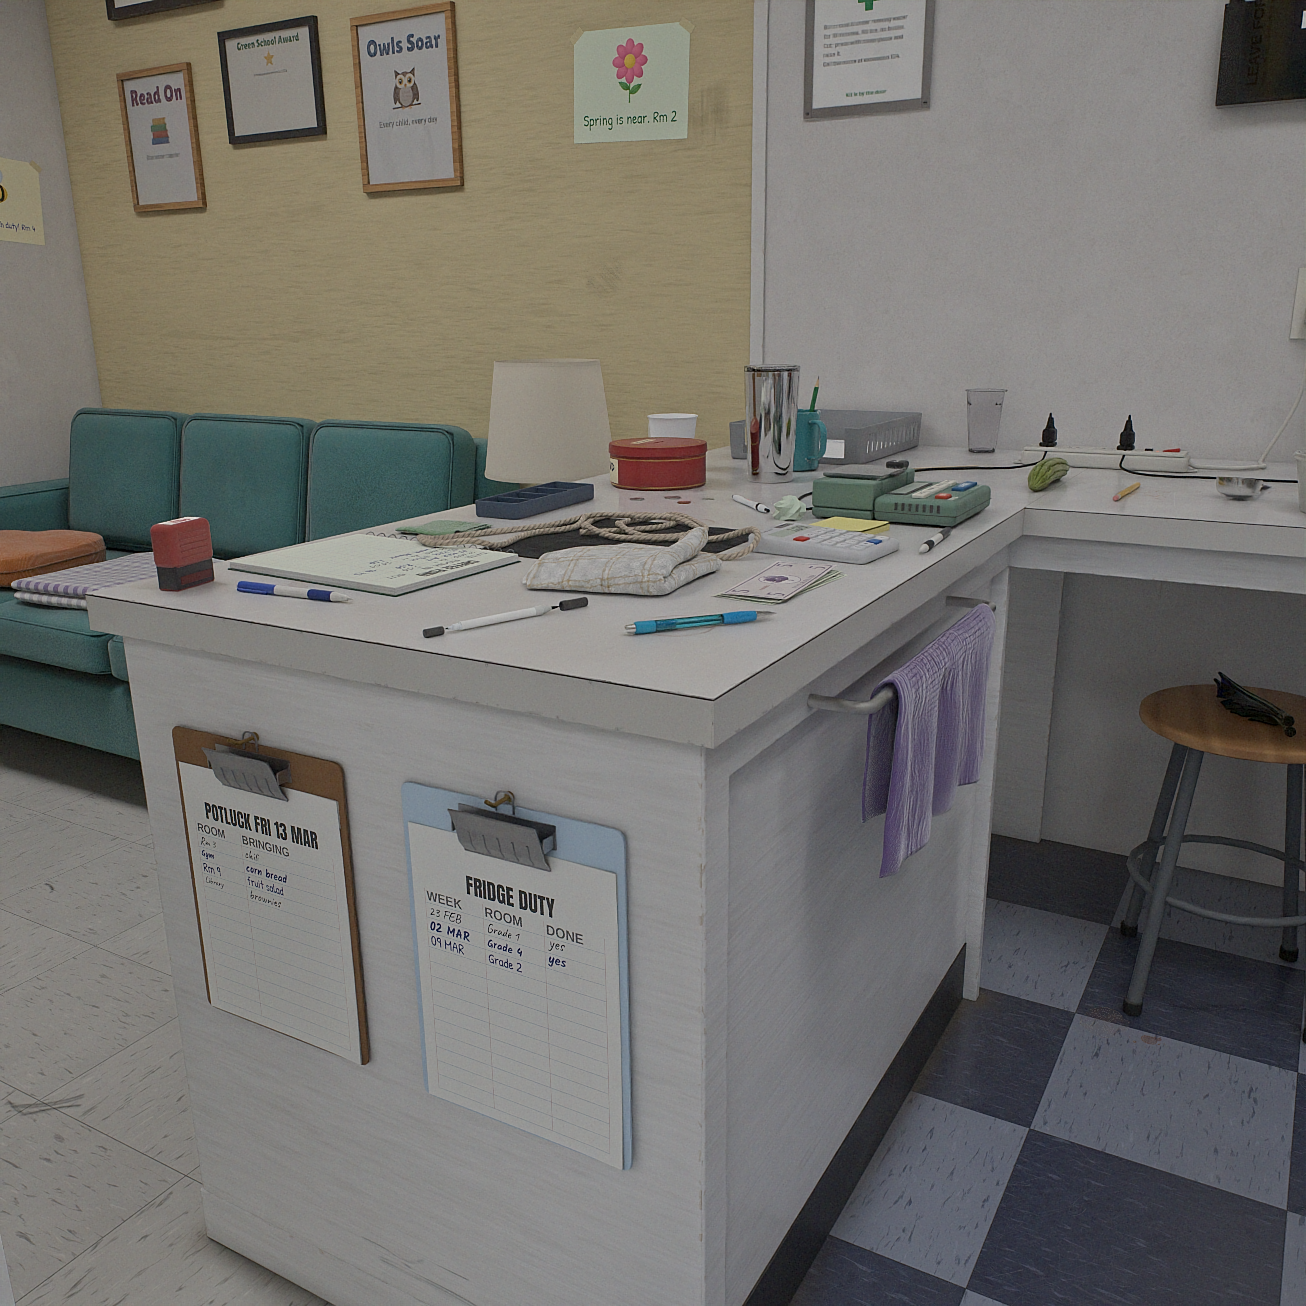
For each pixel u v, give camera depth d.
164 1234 1.396
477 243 2.726
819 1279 1.321
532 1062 1.026
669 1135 0.979
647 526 1.438
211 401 3.301
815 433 1.954
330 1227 1.261
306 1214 1.277
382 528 1.489
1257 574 1.491
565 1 2.464
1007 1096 1.623
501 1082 1.052
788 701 1.003
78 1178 1.488
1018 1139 1.539
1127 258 2.060
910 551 1.314
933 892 1.609
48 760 2.889
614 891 0.930
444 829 1.010
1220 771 2.199
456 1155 1.124
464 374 2.839
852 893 1.296
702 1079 0.947
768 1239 1.206
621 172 2.499
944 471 1.948
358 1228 1.235
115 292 3.385
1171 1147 1.521
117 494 3.142
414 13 2.635
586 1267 1.072
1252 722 1.721
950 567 1.312
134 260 3.312
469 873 1.007
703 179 2.412
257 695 1.099
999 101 2.098
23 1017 1.831
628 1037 0.964
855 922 1.320
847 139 2.247
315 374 3.080
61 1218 1.422
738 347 2.467
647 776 0.896
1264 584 1.490
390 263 2.866
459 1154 1.122
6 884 2.260
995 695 1.703
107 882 2.264
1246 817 2.197
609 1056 0.978
